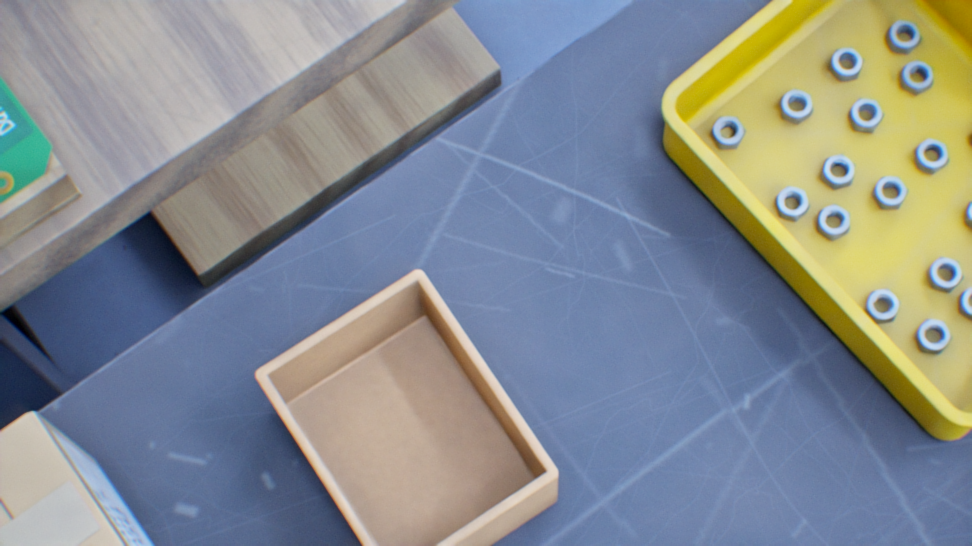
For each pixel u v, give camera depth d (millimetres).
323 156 1587
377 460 811
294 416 817
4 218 841
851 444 816
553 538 805
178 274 1595
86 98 887
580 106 863
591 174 853
